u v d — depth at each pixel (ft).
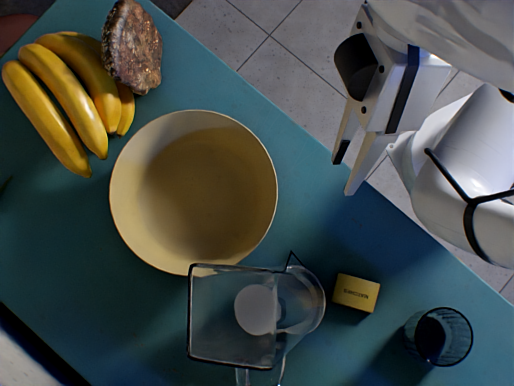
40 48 3.179
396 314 3.249
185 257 3.247
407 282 3.270
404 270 3.279
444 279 3.271
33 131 3.385
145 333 3.242
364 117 2.180
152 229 3.281
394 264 3.283
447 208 2.312
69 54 3.206
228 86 3.413
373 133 2.243
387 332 3.237
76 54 3.194
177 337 3.239
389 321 3.244
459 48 1.734
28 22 5.658
